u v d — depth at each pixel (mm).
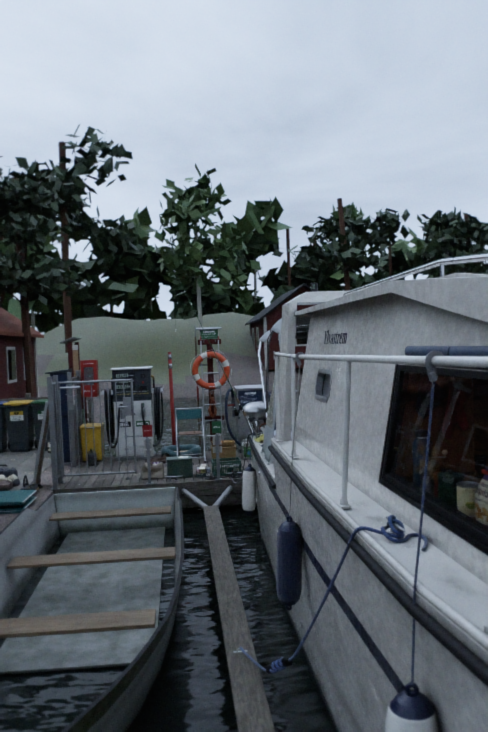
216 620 5087
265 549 6744
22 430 11406
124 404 8681
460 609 1576
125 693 3098
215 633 4851
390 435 2632
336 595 2835
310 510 3184
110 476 8930
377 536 2241
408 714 1658
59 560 5580
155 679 4066
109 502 7680
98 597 5573
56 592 5715
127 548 6948
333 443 3511
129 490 7703
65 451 9995
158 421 10658
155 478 8648
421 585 1692
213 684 4098
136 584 5862
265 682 4099
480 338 1950
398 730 1659
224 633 4070
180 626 4997
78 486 8339
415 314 2535
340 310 3769
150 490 7731
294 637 4731
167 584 5915
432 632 1549
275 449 4395
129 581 5944
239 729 3013
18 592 5701
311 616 3700
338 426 3457
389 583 1866
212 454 9826
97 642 4693
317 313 4406
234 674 3543
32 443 11690
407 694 1707
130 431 10205
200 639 4758
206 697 3943
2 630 4166
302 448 4267
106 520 7683
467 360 1491
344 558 2363
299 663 4332
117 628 4191
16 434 11402
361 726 2742
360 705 2695
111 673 4280
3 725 3675
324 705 3769
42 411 11419
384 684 2226
